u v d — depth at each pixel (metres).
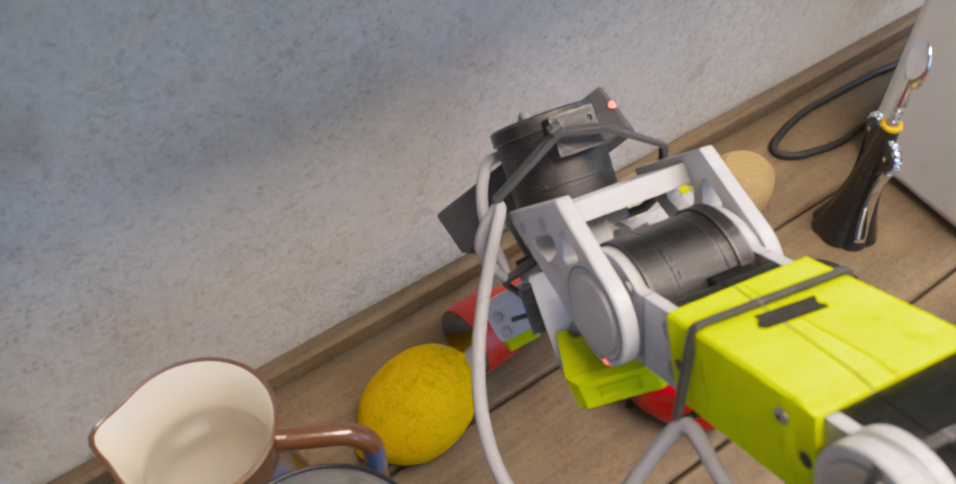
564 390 0.674
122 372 0.585
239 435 0.568
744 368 0.291
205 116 0.495
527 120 0.430
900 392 0.268
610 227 0.422
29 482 0.597
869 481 0.235
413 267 0.710
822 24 0.869
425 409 0.580
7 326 0.504
